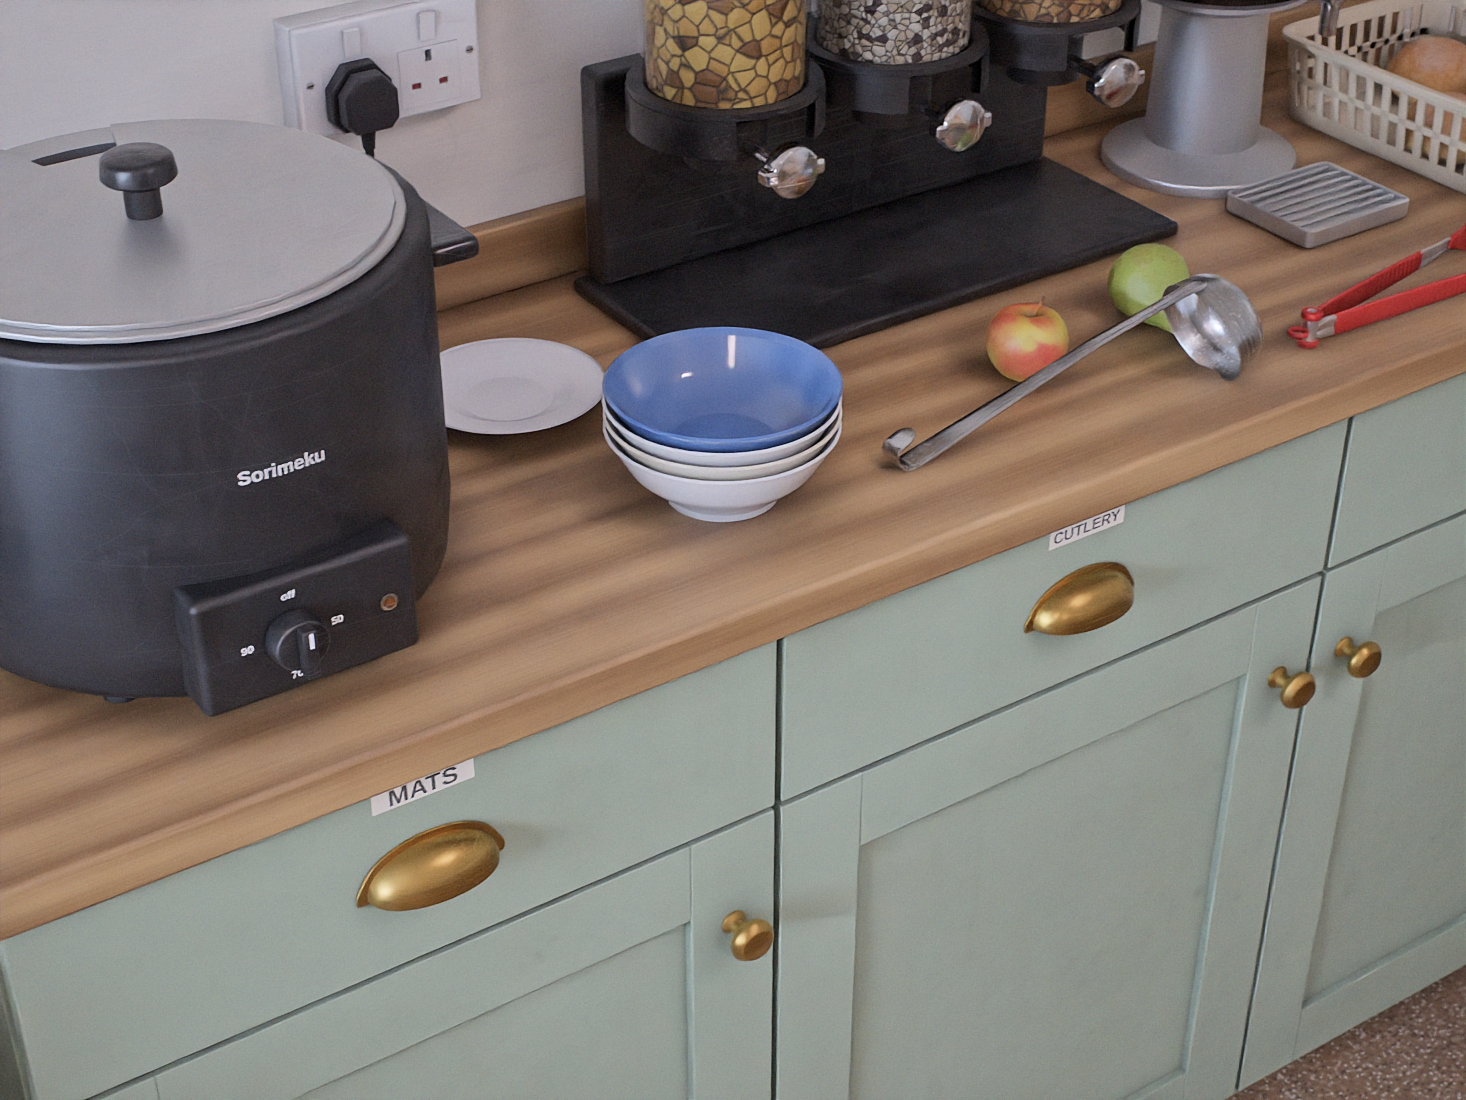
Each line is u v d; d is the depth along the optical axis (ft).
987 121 5.851
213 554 4.382
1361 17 7.189
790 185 5.583
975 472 5.392
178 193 4.629
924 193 6.585
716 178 6.123
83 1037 4.543
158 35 5.354
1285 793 6.648
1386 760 6.903
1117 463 5.423
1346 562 6.259
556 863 5.064
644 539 5.158
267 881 4.620
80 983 4.475
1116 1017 6.729
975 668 5.562
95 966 4.476
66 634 4.473
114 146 4.884
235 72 5.505
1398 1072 7.781
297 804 4.472
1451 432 6.228
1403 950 7.509
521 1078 5.377
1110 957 6.558
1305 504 6.007
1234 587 6.003
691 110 5.535
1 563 4.430
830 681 5.289
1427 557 6.455
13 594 4.463
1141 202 6.636
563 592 4.984
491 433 5.436
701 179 6.097
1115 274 5.968
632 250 6.079
